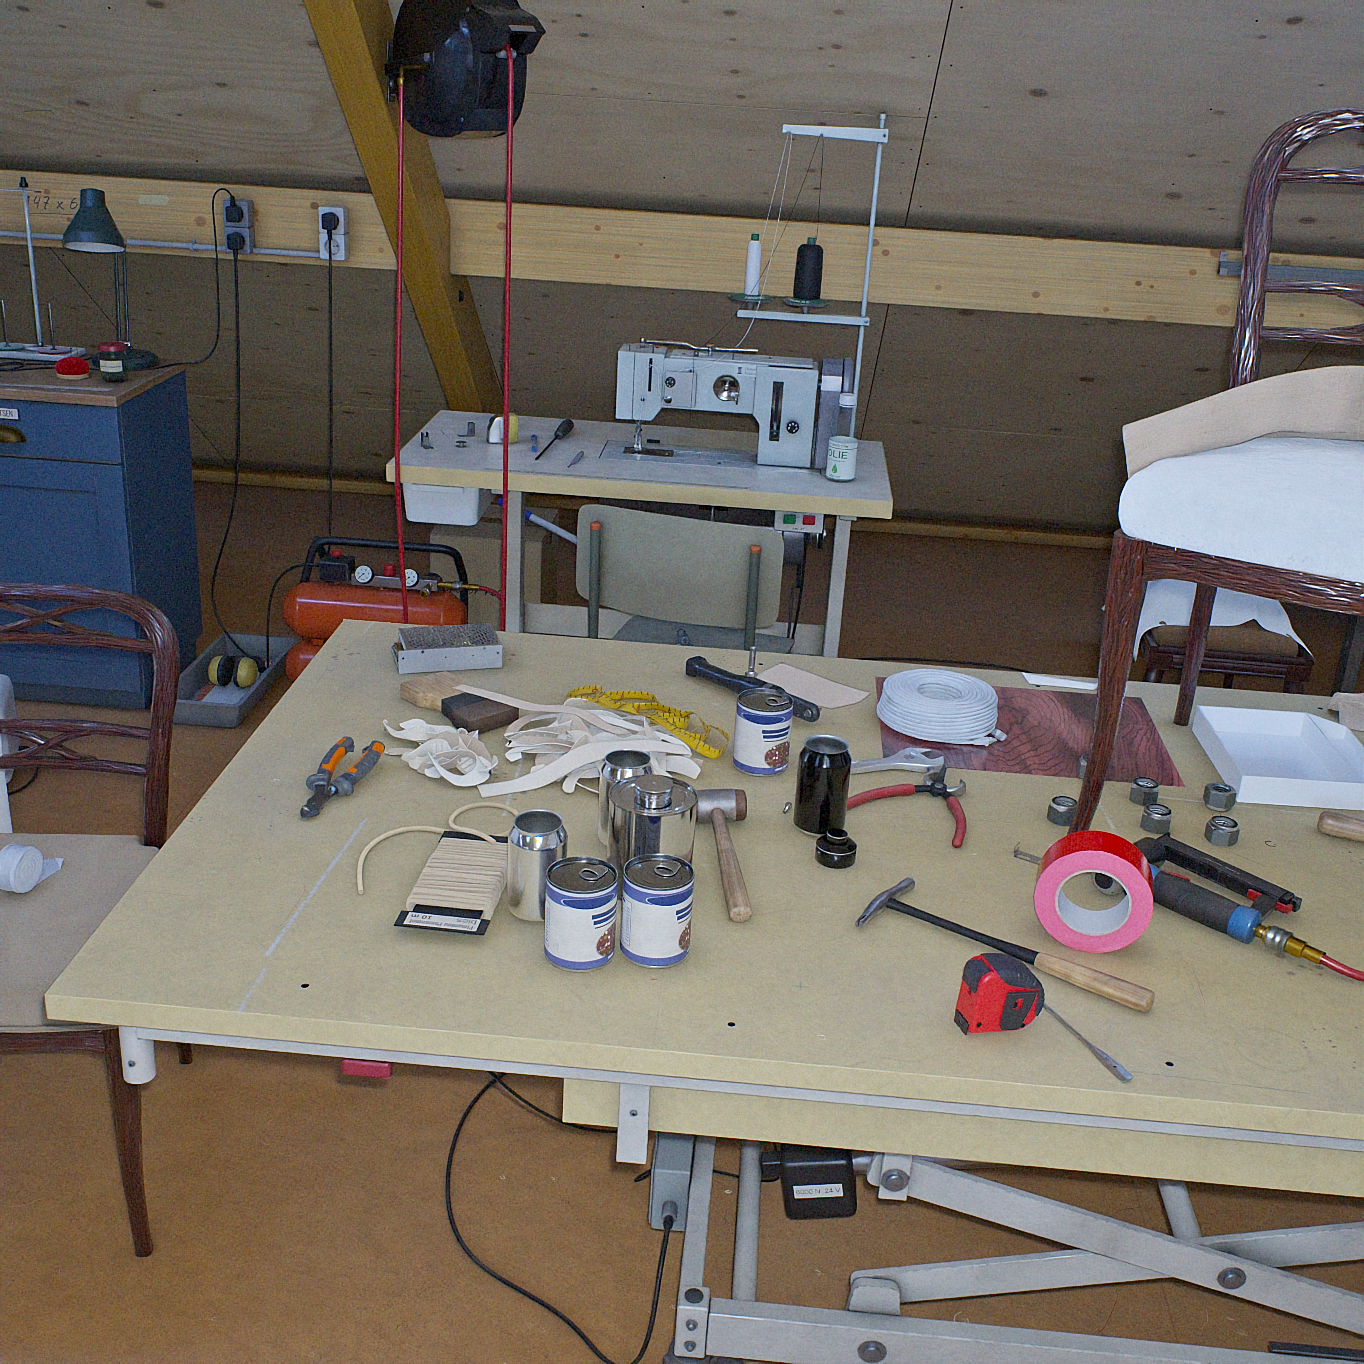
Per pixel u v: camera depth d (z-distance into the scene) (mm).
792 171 3839
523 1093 2754
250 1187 2497
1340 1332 2340
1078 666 4813
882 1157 1882
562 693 2351
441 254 3981
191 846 1865
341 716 2231
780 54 3404
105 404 3766
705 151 3790
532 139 3807
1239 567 1790
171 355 5233
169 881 1789
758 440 3699
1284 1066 1577
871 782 2128
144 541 4010
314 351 5102
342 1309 2274
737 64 3451
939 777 2117
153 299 4838
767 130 3682
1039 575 5623
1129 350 4590
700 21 3321
